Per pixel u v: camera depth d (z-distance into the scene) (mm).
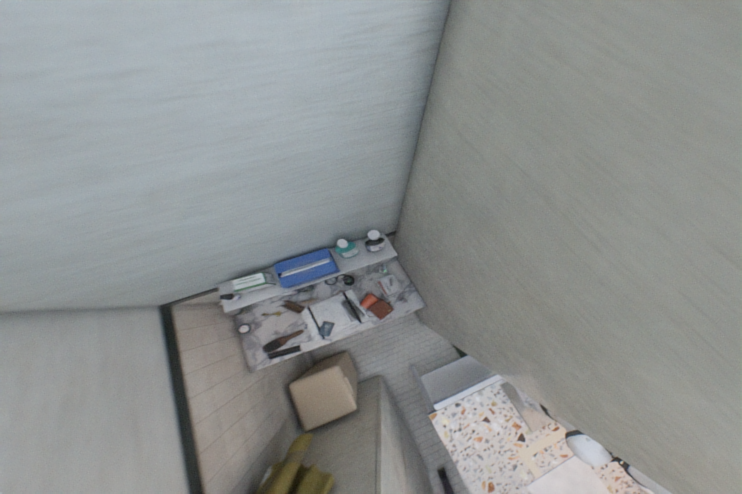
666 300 181
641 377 238
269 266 868
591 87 157
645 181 156
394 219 841
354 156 402
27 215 289
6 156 219
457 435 1049
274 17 189
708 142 124
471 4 203
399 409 1723
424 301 1272
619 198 175
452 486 1548
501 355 587
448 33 241
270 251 716
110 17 159
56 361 546
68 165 247
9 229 300
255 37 197
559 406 438
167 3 162
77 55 171
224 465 786
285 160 353
